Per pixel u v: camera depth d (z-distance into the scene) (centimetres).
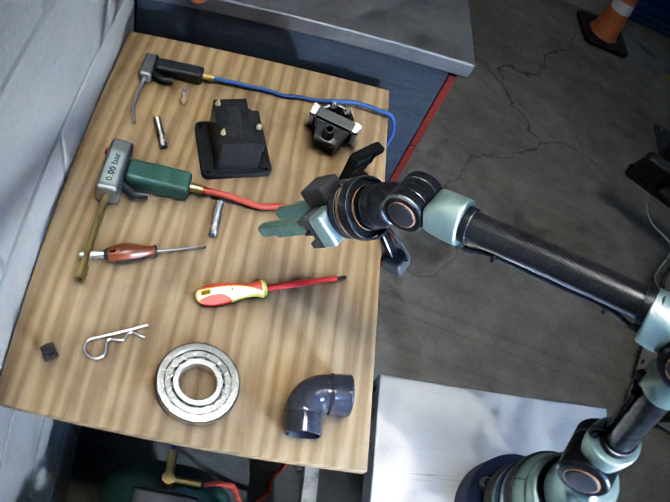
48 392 75.9
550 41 284.3
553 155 243.2
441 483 95.6
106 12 91.5
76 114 89.9
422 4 120.1
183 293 88.0
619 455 64.5
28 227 78.2
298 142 107.0
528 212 223.9
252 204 96.8
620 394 195.9
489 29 274.4
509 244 56.6
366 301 95.3
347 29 110.1
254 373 85.1
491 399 105.3
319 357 88.8
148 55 104.9
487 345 191.7
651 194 206.9
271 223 77.3
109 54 100.8
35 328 79.4
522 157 237.3
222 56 112.5
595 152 252.1
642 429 59.9
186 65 106.0
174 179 93.0
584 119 261.1
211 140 100.5
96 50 91.9
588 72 280.7
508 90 255.5
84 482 141.6
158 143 99.4
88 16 82.1
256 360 86.1
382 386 101.3
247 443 80.1
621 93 280.5
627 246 230.2
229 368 82.3
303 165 104.8
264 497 149.3
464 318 194.4
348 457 82.7
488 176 227.1
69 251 86.2
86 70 89.2
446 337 189.3
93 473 143.4
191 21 111.4
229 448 79.1
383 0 117.3
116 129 98.5
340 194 65.9
